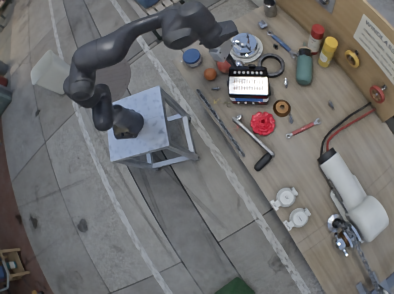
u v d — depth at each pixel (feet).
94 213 7.119
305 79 3.348
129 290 6.376
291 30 3.773
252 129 3.656
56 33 9.577
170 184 6.651
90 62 2.255
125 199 6.918
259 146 3.585
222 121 3.729
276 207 3.361
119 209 6.908
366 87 3.058
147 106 4.703
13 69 10.345
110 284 6.563
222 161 6.407
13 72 10.266
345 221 2.740
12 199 8.463
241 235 5.940
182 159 6.206
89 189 7.313
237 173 6.260
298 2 3.236
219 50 2.547
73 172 7.608
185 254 6.195
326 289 2.887
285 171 3.424
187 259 6.155
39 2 11.408
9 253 7.660
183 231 6.327
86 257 6.941
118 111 3.836
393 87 2.384
